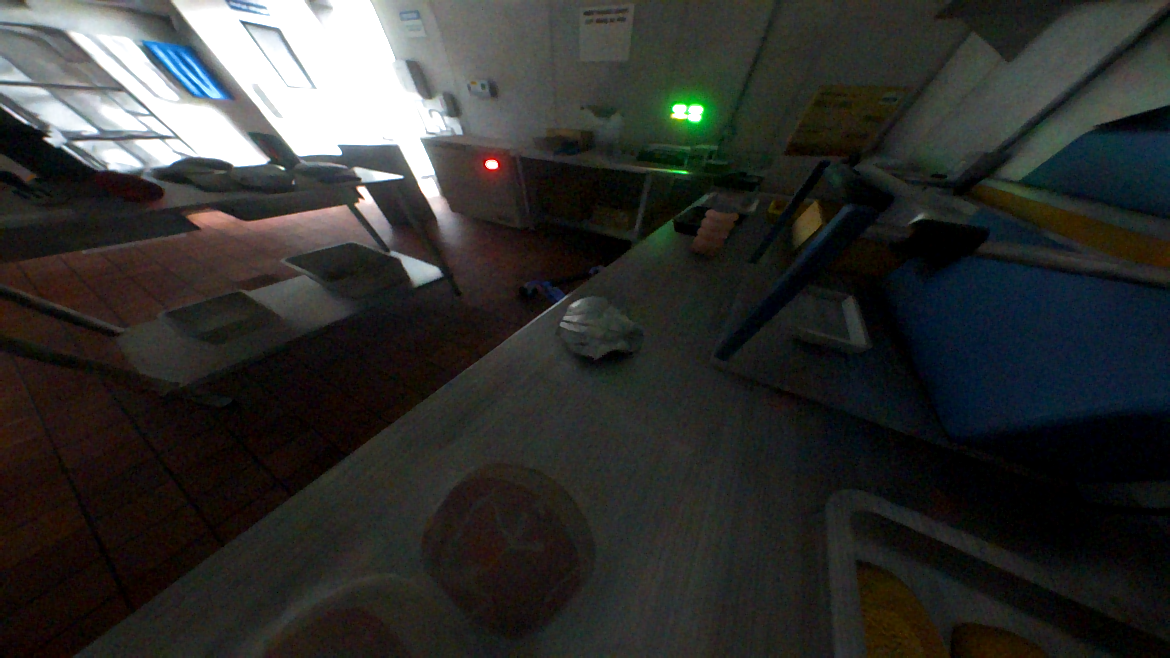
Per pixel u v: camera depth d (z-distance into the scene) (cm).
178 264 187.4
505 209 258.5
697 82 174.4
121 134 210.4
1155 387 16.5
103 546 71.8
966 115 87.6
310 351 130.2
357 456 23.8
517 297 176.8
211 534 74.8
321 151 309.3
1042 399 20.9
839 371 32.4
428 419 27.0
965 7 74.0
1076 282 22.8
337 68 289.0
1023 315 25.1
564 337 33.3
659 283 51.6
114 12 197.4
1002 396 23.3
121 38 199.7
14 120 59.3
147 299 155.1
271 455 92.0
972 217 37.1
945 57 127.6
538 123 243.4
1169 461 18.1
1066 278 23.6
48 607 63.0
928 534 16.9
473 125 276.3
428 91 270.6
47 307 91.6
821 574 17.1
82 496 80.2
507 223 272.8
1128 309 19.3
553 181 225.5
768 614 17.5
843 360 34.0
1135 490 24.5
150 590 66.0
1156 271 13.0
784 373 31.6
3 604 63.0
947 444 25.8
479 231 266.4
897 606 16.7
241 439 95.6
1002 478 25.3
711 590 18.2
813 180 41.1
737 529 21.0
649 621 16.9
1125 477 20.3
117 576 67.5
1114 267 13.5
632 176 240.4
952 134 89.3
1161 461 18.3
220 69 242.4
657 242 68.5
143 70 211.6
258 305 124.6
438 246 233.4
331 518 20.2
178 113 236.1
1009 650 15.6
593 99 208.9
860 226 16.5
